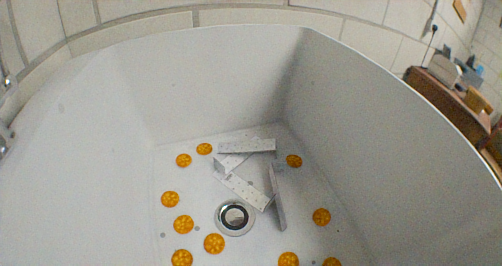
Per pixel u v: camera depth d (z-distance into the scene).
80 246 0.106
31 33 0.118
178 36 0.319
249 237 0.324
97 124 0.223
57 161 0.118
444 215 0.145
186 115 0.448
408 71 0.799
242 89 0.460
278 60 0.439
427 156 0.183
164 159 0.449
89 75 0.209
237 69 0.418
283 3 0.380
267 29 0.375
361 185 0.318
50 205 0.089
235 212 0.360
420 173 0.194
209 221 0.343
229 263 0.281
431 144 0.176
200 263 0.274
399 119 0.227
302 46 0.424
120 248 0.177
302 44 0.421
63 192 0.114
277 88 0.497
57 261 0.065
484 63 0.967
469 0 0.486
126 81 0.329
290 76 0.484
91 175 0.178
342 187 0.374
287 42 0.413
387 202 0.255
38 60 0.152
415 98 0.195
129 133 0.348
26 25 0.100
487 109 0.506
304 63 0.442
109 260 0.141
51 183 0.100
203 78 0.401
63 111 0.141
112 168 0.241
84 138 0.181
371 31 0.519
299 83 0.481
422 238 0.174
